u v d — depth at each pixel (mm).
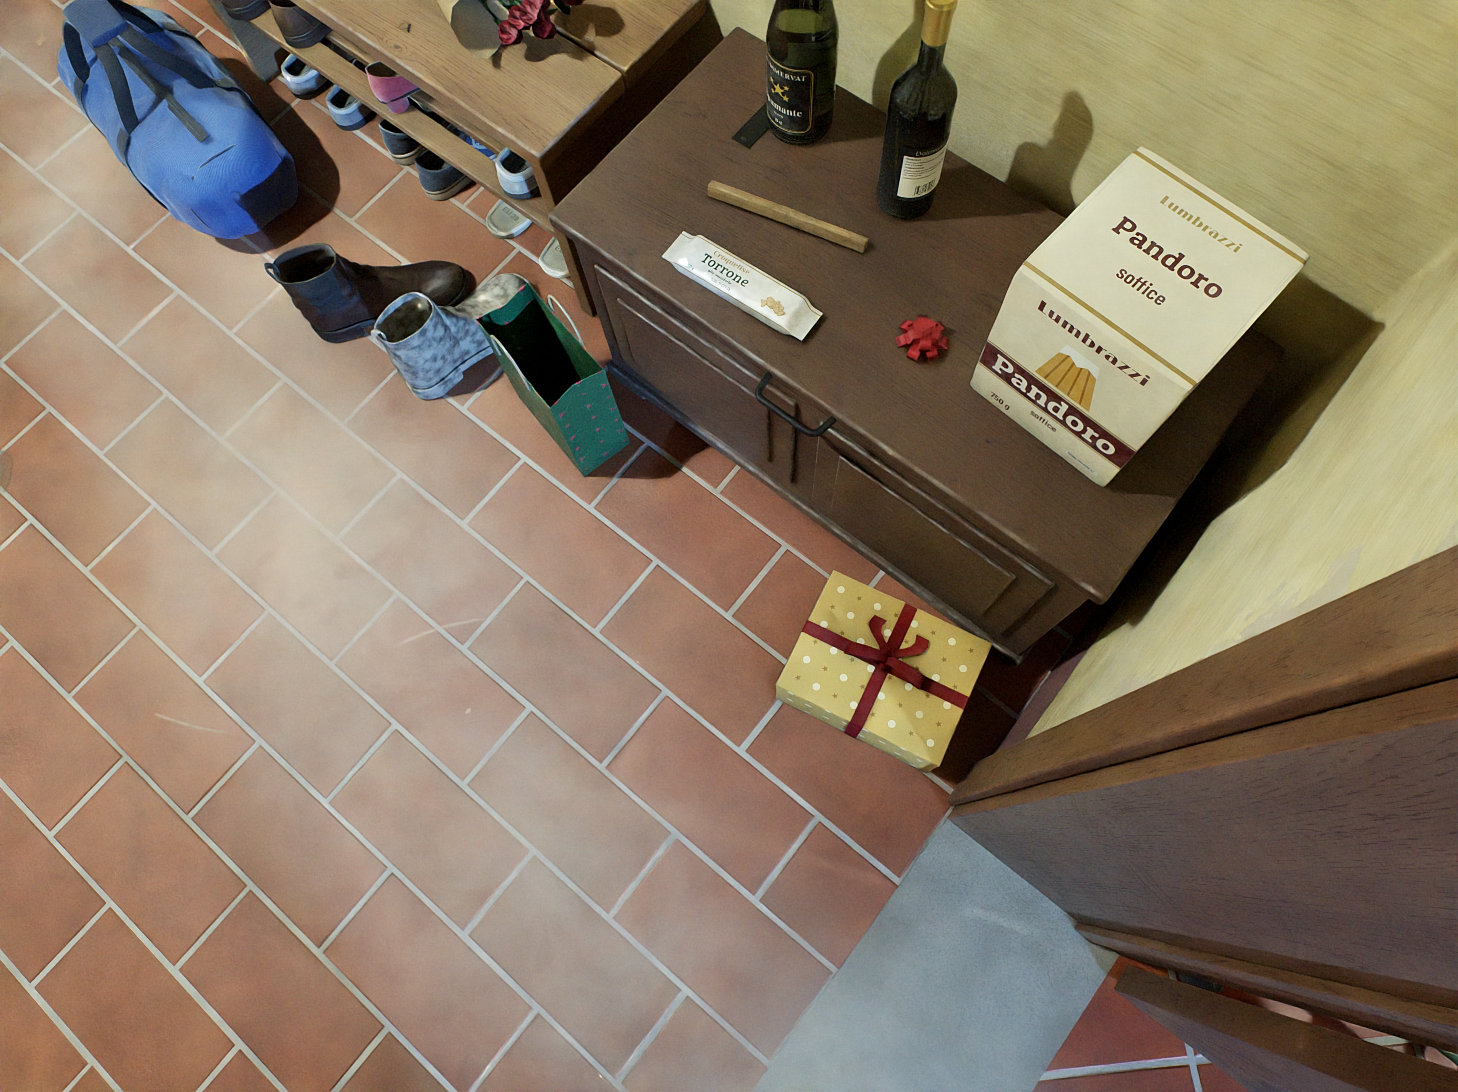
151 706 1520
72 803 1477
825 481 1353
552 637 1525
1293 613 604
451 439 1647
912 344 1119
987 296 1151
